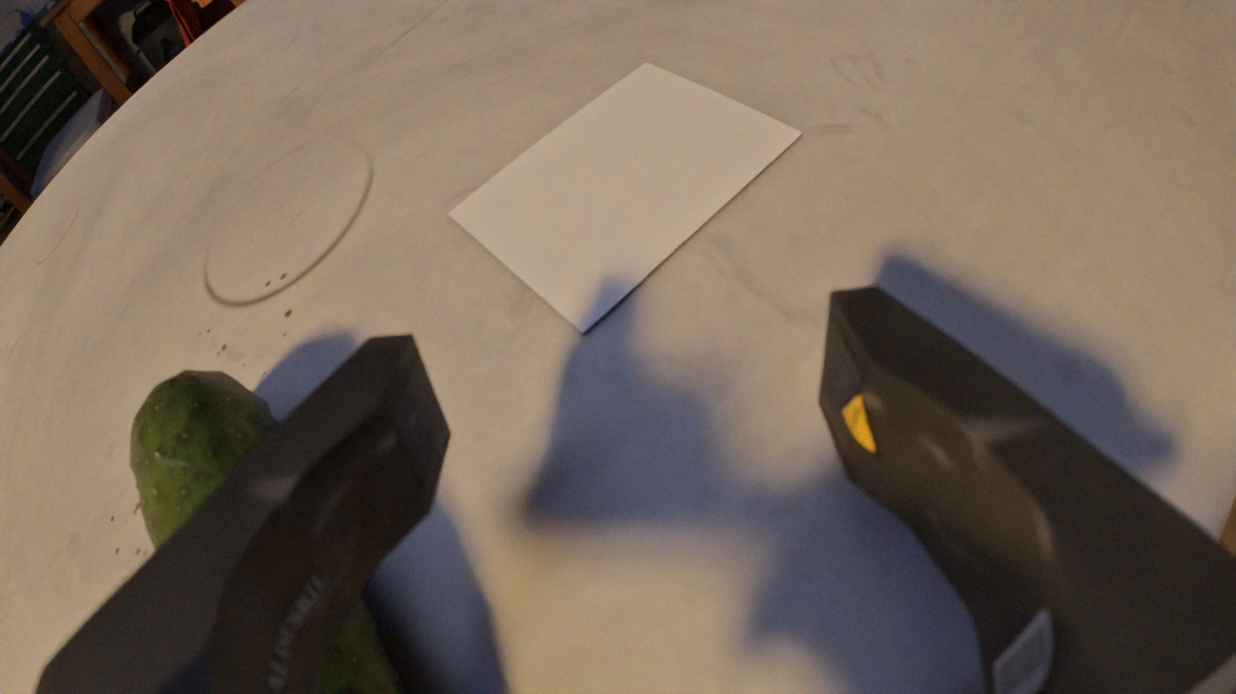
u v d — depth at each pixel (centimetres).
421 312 17.7
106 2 220.1
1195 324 11.2
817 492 12.3
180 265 23.2
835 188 16.6
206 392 12.8
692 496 13.0
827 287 14.9
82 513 17.0
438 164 21.4
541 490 13.9
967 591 6.6
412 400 9.4
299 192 23.1
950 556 6.9
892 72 18.8
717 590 11.7
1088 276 13.0
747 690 10.5
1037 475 5.4
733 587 11.7
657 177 18.2
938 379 7.1
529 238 18.0
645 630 11.6
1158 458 10.0
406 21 29.8
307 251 20.8
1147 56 16.7
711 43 21.7
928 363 7.4
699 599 11.7
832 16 21.3
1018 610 5.2
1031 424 6.1
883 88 18.4
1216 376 10.3
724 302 15.4
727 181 17.4
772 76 19.9
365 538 8.4
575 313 16.2
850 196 16.3
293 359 18.1
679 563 12.2
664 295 16.0
